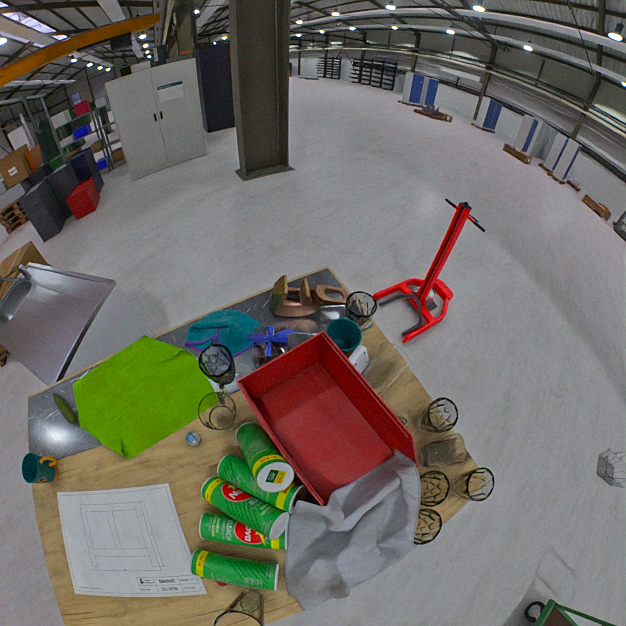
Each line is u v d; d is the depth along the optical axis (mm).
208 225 2592
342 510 418
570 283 2455
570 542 726
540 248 2859
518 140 7370
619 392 1424
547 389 1561
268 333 616
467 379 1660
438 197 3271
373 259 2344
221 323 667
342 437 552
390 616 699
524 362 1731
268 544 355
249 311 752
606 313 2166
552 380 1608
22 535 601
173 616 239
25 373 1396
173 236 2489
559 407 1446
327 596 310
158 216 2743
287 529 418
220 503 388
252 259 2283
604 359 1703
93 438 478
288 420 573
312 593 290
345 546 345
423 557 938
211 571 300
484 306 2083
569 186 6926
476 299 2127
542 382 1605
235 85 2236
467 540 962
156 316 1885
